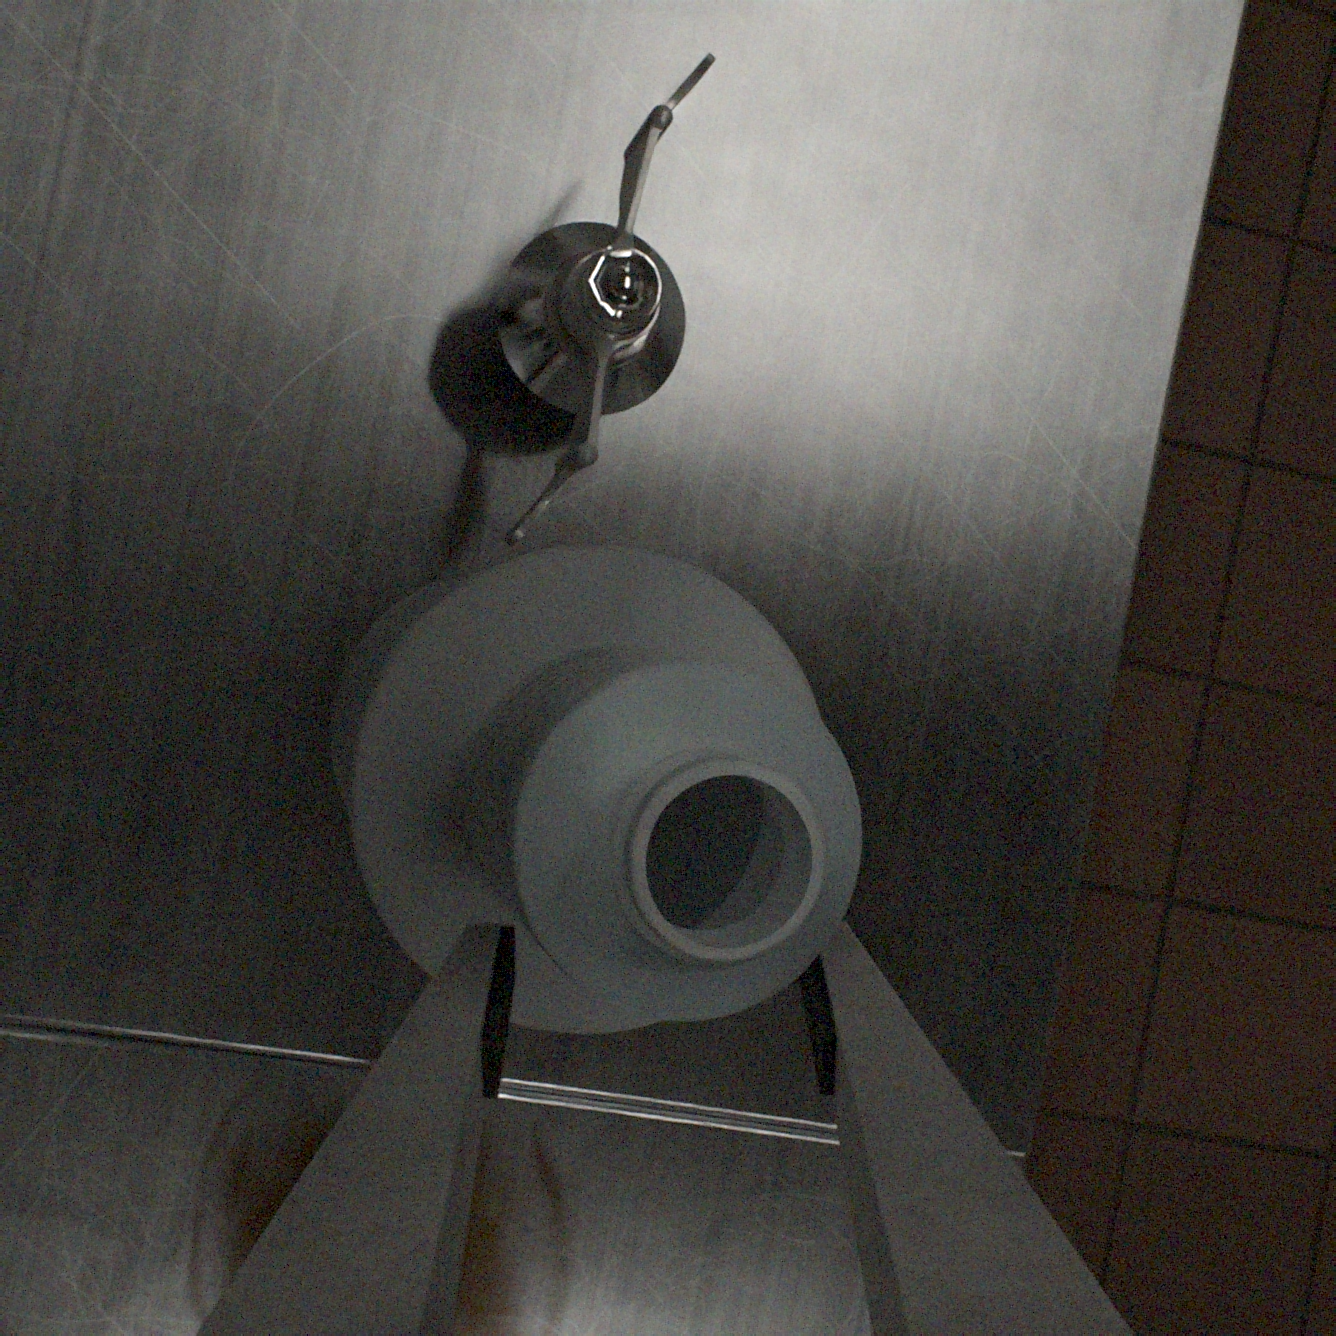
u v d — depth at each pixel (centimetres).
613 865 20.4
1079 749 48.7
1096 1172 147.4
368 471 44.0
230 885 43.4
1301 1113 151.8
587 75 45.2
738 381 46.2
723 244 46.1
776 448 46.5
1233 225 149.3
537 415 45.0
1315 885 151.8
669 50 45.7
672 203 45.7
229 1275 43.6
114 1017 42.8
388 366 44.1
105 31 42.5
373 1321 16.2
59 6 42.2
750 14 46.2
